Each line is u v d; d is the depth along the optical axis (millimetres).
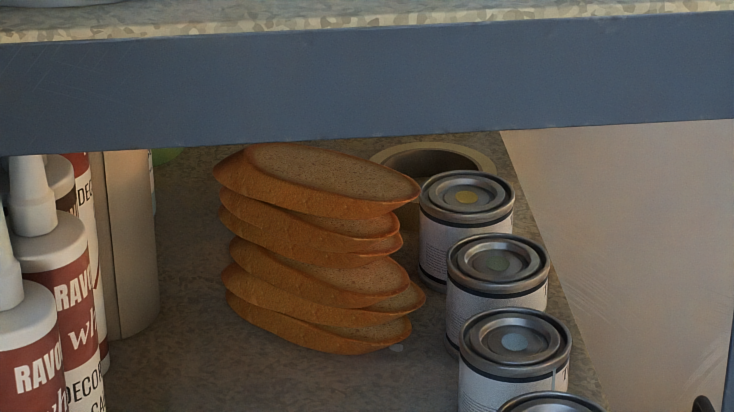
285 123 568
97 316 995
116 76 552
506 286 988
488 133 1327
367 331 1025
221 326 1068
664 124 2221
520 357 925
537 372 910
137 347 1046
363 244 974
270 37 551
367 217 985
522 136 2206
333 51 556
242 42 551
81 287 753
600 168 2245
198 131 566
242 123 566
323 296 1004
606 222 2289
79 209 953
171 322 1073
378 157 1234
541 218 2275
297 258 1020
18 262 686
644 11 563
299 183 988
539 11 558
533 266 1009
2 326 676
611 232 2299
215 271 1132
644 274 2340
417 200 1172
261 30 551
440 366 1024
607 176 2252
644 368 2424
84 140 563
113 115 559
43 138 561
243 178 1015
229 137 568
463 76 567
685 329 2397
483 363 914
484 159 1230
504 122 577
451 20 557
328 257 1003
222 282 1118
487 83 569
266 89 561
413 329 1063
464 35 559
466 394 938
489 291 992
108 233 1013
